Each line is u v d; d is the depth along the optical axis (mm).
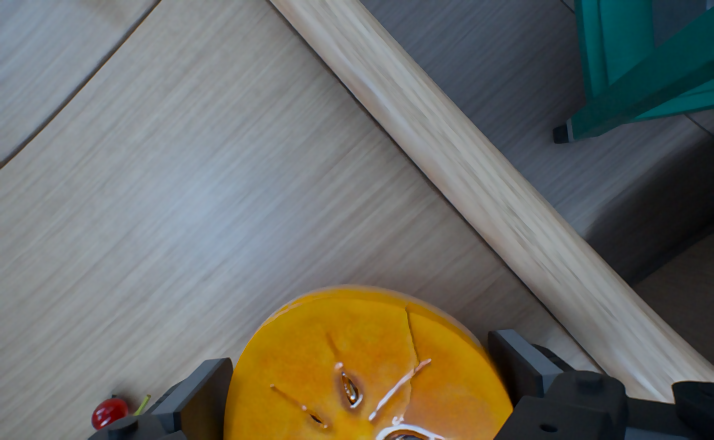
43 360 173
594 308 115
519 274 123
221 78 157
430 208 142
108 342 168
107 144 167
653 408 89
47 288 173
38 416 173
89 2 168
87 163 169
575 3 632
